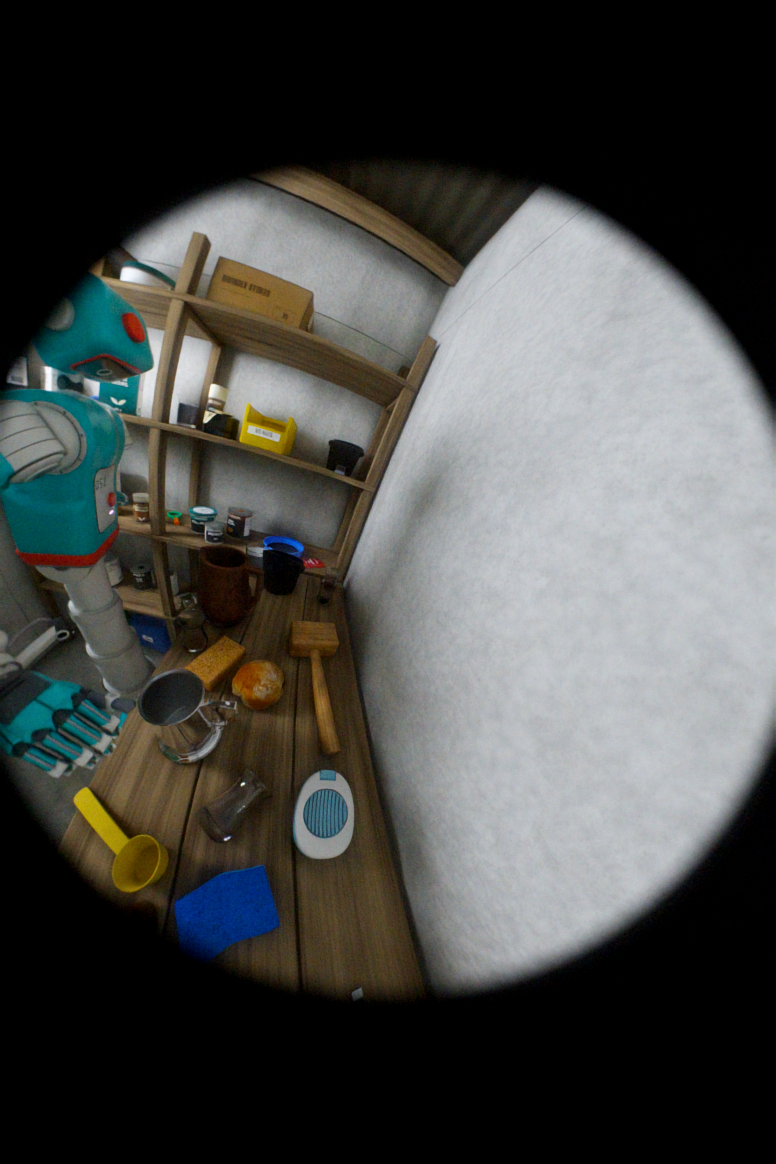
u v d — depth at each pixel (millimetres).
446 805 175
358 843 202
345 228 360
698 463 64
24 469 91
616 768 76
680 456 72
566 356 144
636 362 87
